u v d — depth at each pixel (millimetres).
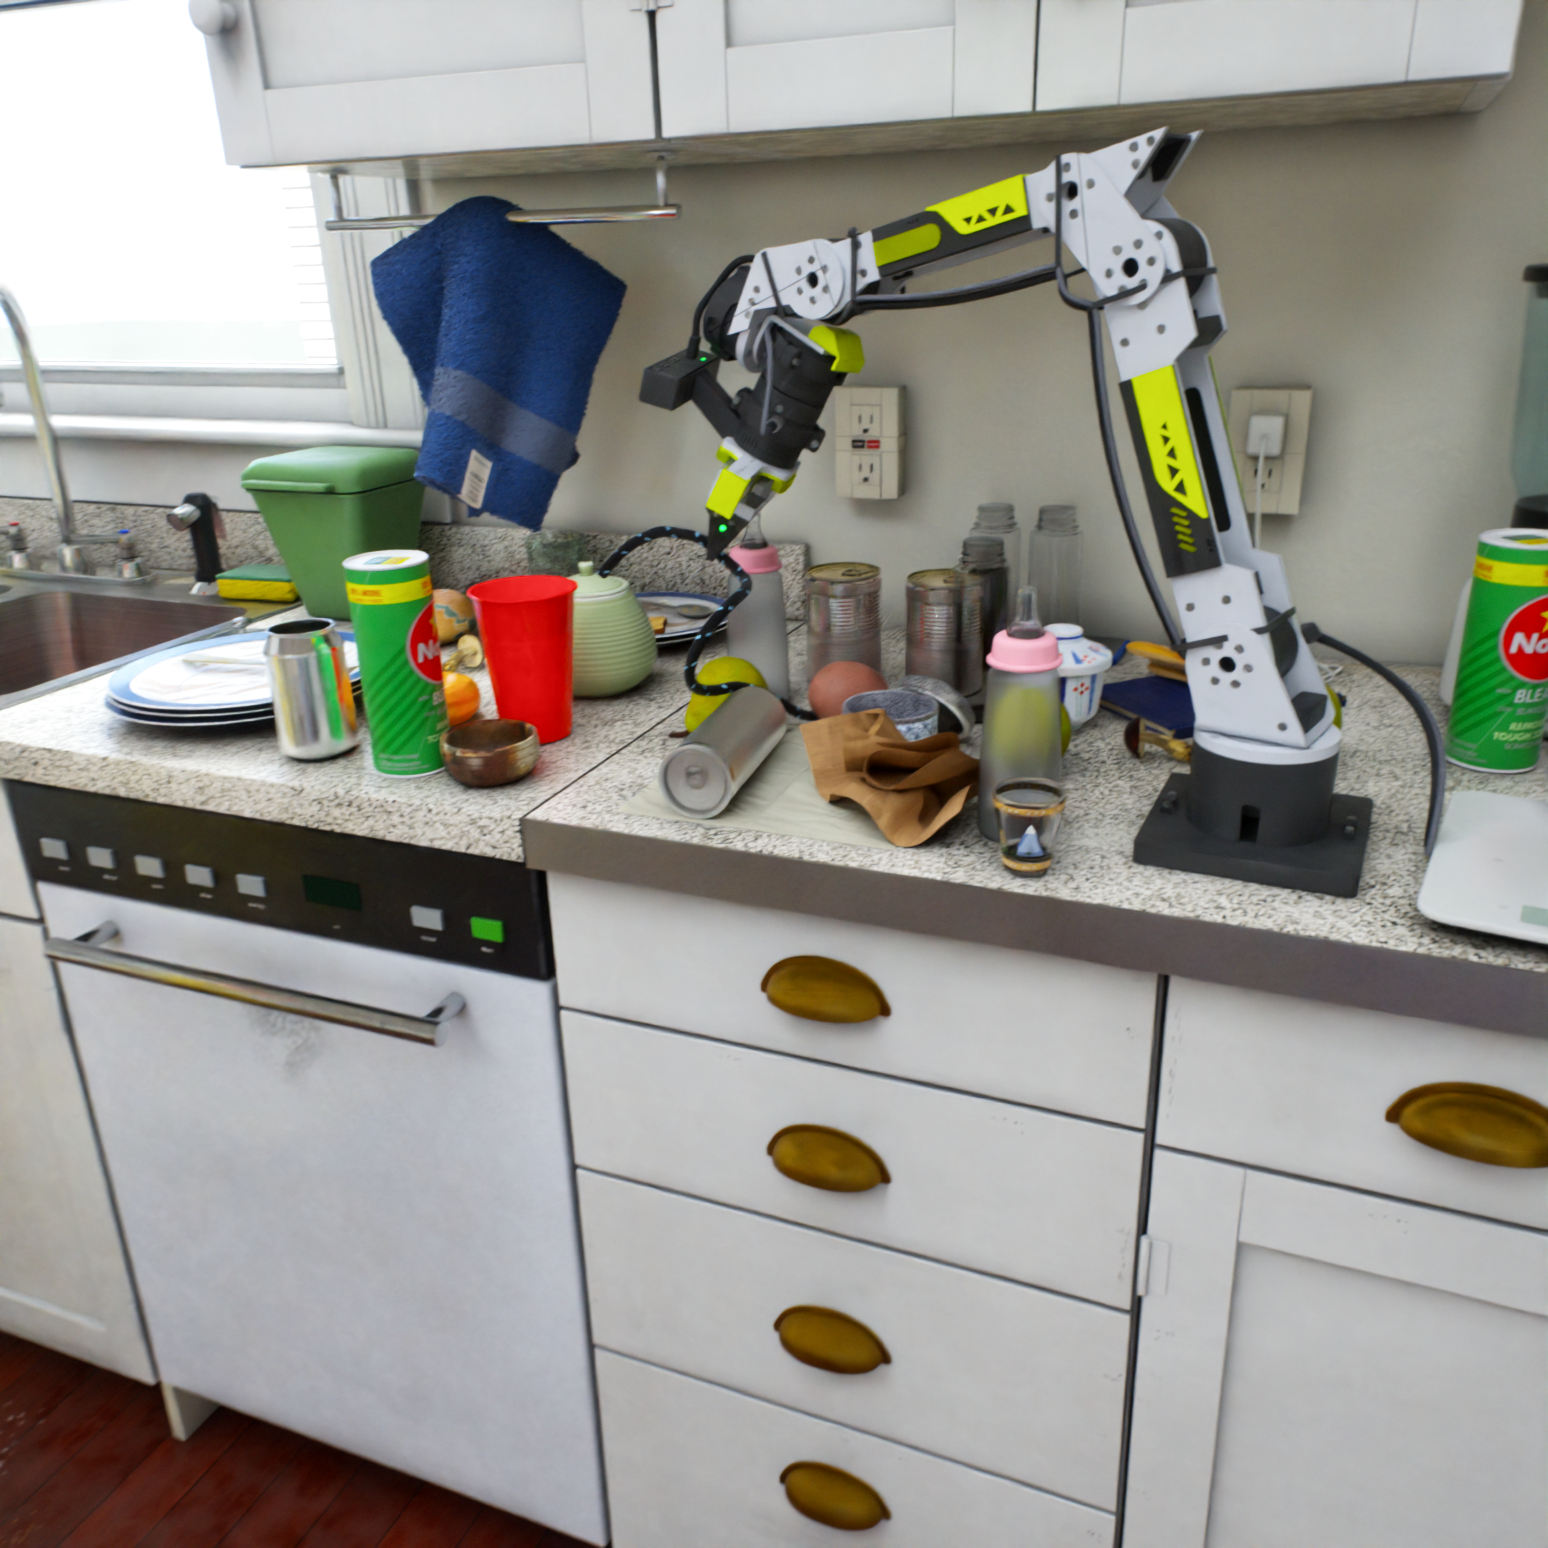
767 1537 1232
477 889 1092
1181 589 892
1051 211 863
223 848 1194
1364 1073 852
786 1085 1040
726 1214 1113
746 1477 1216
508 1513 1505
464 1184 1230
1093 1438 1042
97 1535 1502
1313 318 1246
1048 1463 1069
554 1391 1282
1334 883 859
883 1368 1103
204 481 1820
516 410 1325
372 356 1642
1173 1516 1037
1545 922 785
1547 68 1119
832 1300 1099
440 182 1546
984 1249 1020
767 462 1066
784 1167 1040
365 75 1194
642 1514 1292
